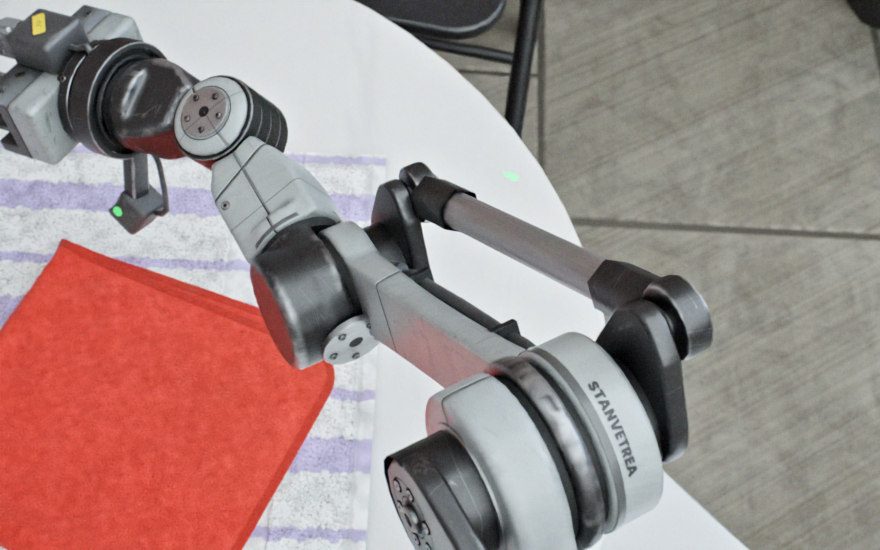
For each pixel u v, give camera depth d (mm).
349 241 625
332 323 614
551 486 431
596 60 1959
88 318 820
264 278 614
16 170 886
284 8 990
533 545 432
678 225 1809
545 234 526
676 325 444
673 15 2020
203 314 829
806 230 1822
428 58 975
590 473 434
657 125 1900
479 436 431
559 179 1834
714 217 1819
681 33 2001
